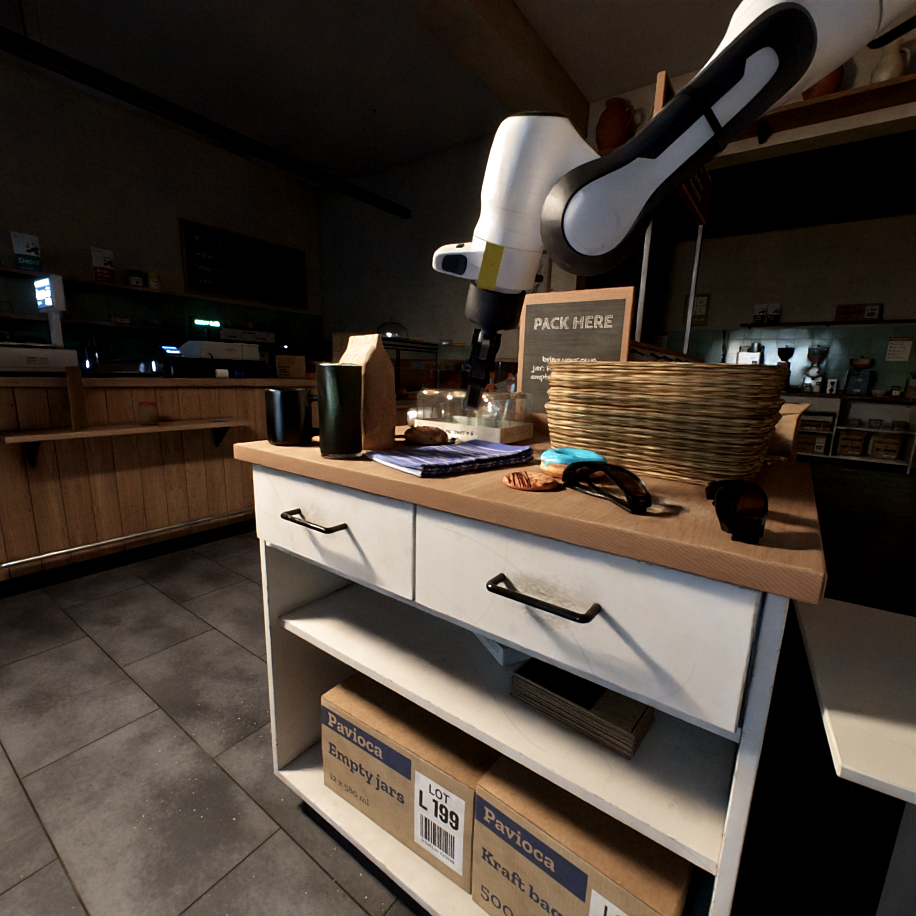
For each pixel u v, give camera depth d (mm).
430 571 630
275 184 4923
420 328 4771
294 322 5324
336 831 965
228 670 1503
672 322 7025
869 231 5620
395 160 4567
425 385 4843
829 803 1101
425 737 844
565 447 773
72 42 3024
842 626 548
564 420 760
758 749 439
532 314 1097
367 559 704
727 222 5848
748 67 375
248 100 3618
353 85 3379
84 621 1755
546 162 487
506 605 564
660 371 651
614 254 445
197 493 2439
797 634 1838
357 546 713
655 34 2776
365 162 4634
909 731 384
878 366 5746
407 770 824
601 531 467
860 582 2344
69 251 3648
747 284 6409
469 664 822
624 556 458
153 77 3367
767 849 987
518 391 1150
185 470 2374
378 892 881
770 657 422
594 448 743
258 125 3990
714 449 629
